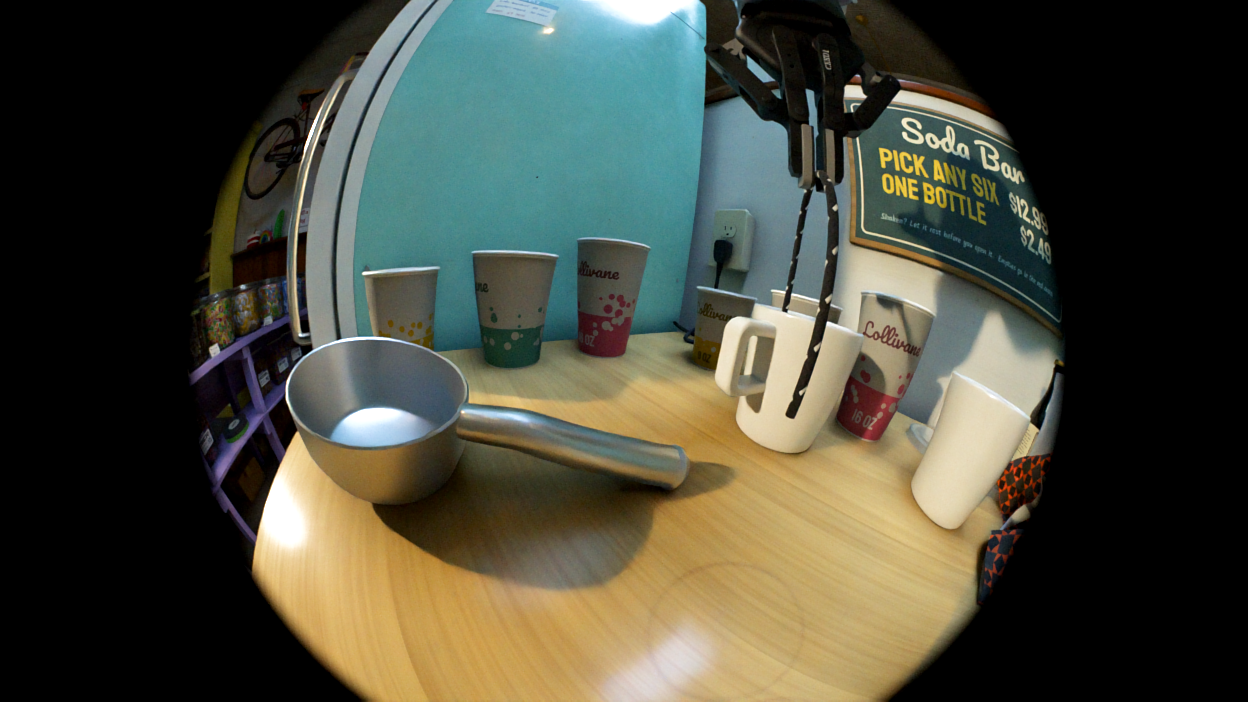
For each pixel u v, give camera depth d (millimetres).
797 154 89
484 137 204
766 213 391
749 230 406
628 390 225
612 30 196
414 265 214
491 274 190
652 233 420
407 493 62
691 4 204
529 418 92
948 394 73
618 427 168
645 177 370
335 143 74
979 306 98
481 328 218
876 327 147
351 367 85
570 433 97
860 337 114
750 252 428
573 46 189
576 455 94
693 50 295
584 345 297
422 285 160
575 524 91
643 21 204
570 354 294
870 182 212
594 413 181
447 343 269
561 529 87
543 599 54
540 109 226
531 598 54
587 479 119
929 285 178
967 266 104
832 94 53
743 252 408
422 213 198
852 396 175
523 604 50
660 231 430
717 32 978
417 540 58
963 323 130
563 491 108
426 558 52
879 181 198
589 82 240
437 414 117
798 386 91
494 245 271
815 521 89
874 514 80
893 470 112
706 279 524
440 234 223
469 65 133
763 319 151
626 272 262
